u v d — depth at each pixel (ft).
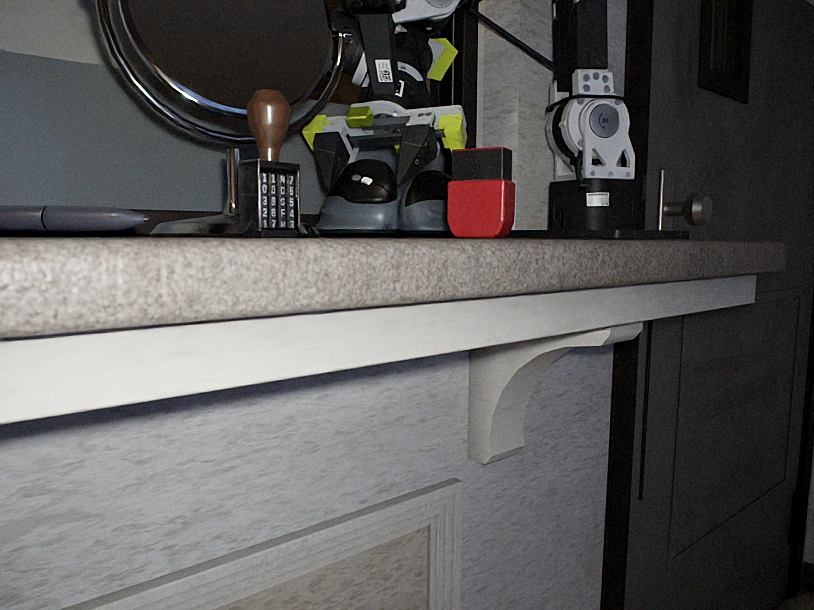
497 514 2.756
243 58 1.590
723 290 2.446
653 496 3.723
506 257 1.437
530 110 2.654
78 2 1.993
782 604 5.571
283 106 1.276
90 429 1.627
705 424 4.109
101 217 1.290
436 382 2.436
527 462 2.863
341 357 1.278
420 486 2.431
